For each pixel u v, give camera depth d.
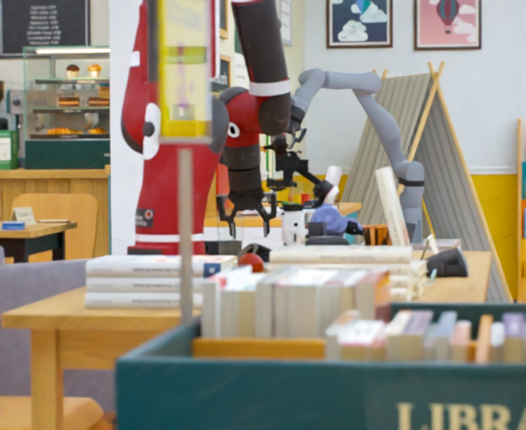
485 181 9.636
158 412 1.373
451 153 8.760
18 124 9.727
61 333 2.632
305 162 3.124
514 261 9.631
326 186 3.044
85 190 7.622
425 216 9.495
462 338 1.429
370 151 9.179
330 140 9.774
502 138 9.608
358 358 1.392
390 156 6.254
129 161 5.674
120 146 5.677
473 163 9.642
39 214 6.669
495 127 9.611
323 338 1.653
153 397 1.373
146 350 1.439
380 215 8.683
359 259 2.579
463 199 8.822
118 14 5.655
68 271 4.152
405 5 9.662
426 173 9.213
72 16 9.981
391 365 1.339
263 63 3.230
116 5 5.654
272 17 3.208
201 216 3.019
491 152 9.622
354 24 9.708
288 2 9.133
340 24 9.721
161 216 2.983
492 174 9.627
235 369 1.360
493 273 8.828
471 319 1.848
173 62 1.569
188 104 1.643
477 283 3.110
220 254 3.921
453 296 2.845
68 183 7.634
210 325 1.656
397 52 9.683
